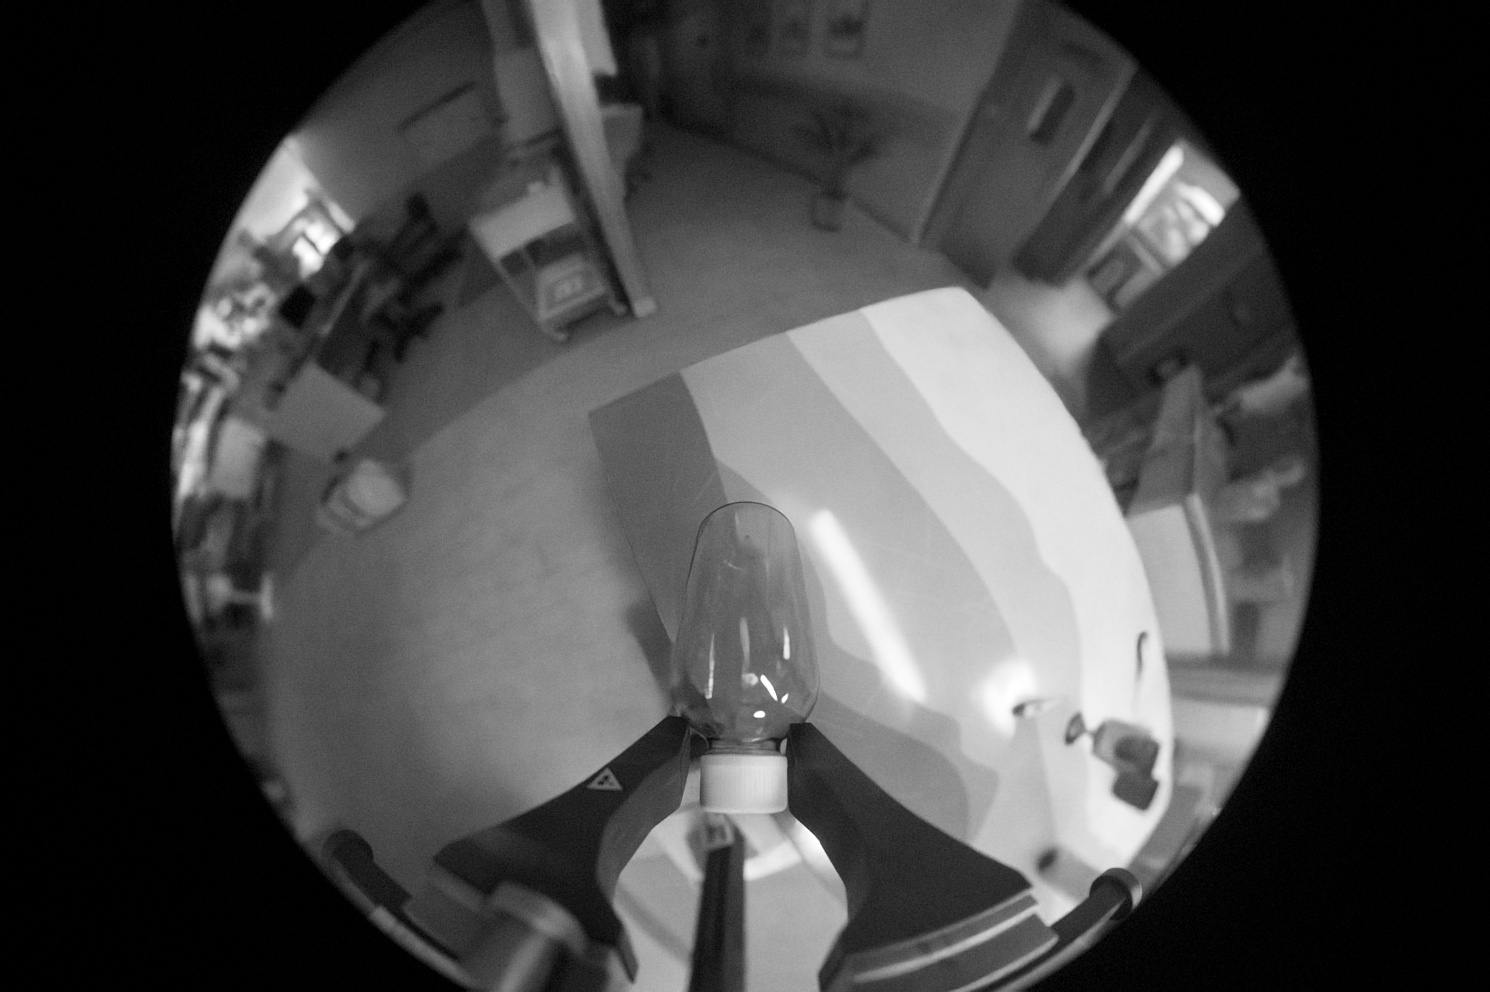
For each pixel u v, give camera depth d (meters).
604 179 0.729
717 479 0.337
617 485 0.334
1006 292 1.680
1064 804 0.160
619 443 0.352
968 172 1.108
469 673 0.847
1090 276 2.187
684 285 1.529
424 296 1.788
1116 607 0.265
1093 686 0.228
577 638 0.937
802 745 0.074
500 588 0.982
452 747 0.706
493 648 0.897
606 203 0.820
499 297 1.605
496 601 0.963
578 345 1.386
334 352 1.043
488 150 1.556
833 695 0.261
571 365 1.340
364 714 0.640
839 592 0.297
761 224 1.796
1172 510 0.277
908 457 0.348
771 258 1.627
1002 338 0.435
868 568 0.304
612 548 1.051
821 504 0.328
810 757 0.068
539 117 0.649
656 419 0.363
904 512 0.325
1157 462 0.398
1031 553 0.304
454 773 0.654
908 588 0.296
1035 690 0.242
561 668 0.895
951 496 0.331
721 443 0.352
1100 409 1.337
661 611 0.290
